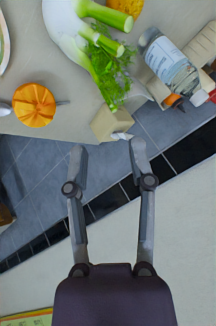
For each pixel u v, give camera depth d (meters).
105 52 0.181
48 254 1.090
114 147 0.747
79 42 0.210
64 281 0.072
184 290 0.615
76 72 0.354
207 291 0.572
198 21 0.408
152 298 0.061
